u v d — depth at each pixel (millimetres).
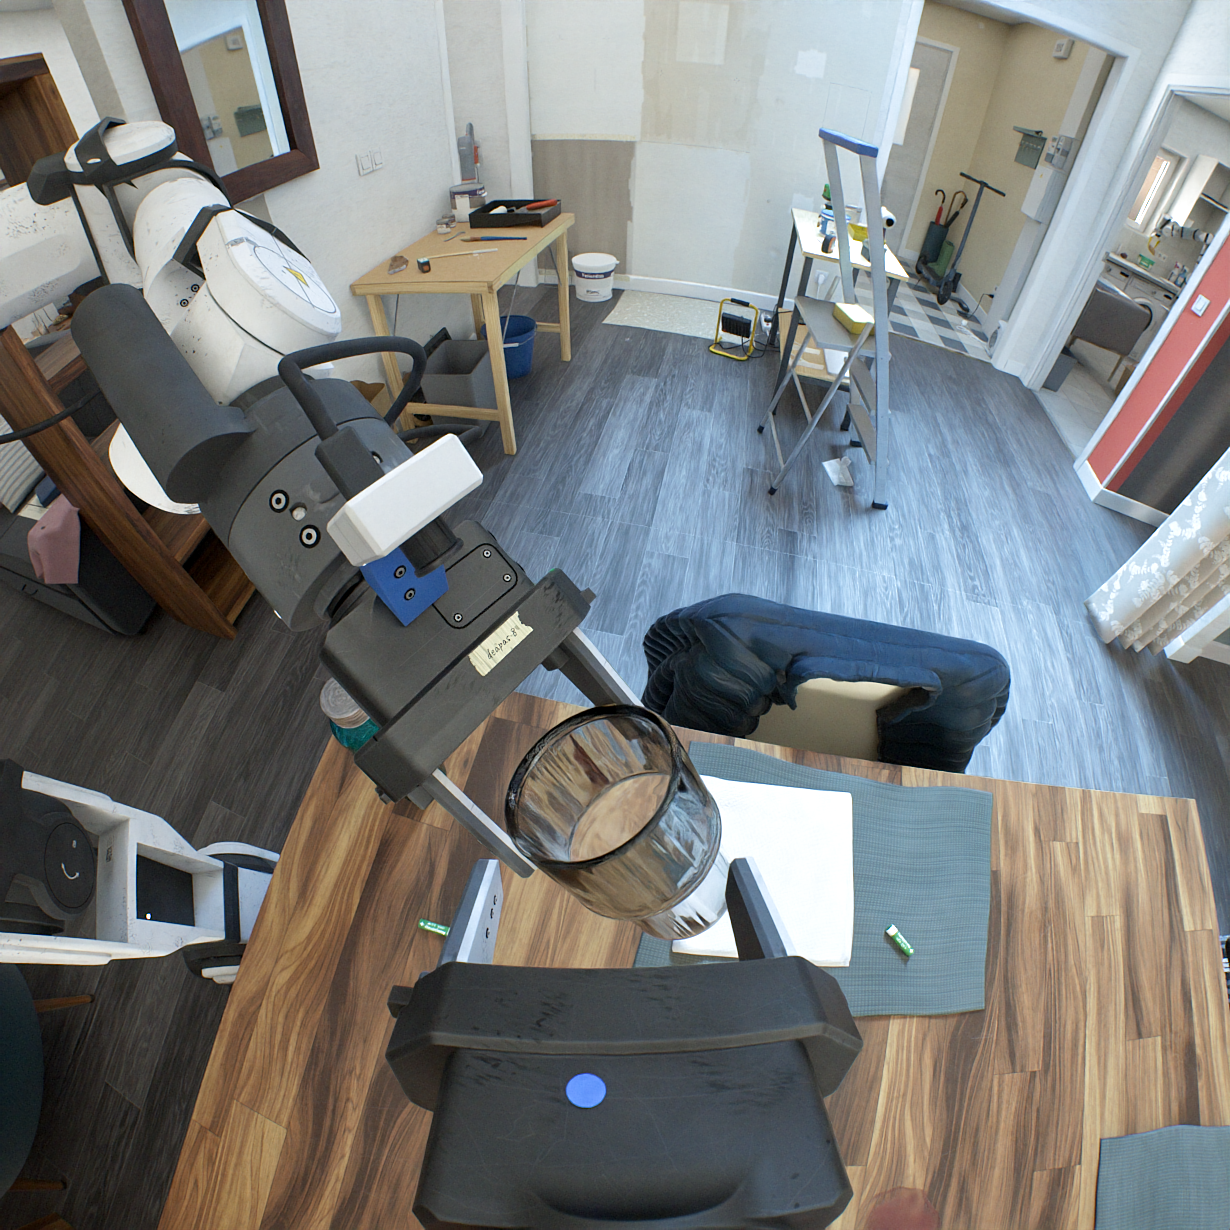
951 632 1632
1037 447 2370
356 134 1252
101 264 246
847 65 1749
